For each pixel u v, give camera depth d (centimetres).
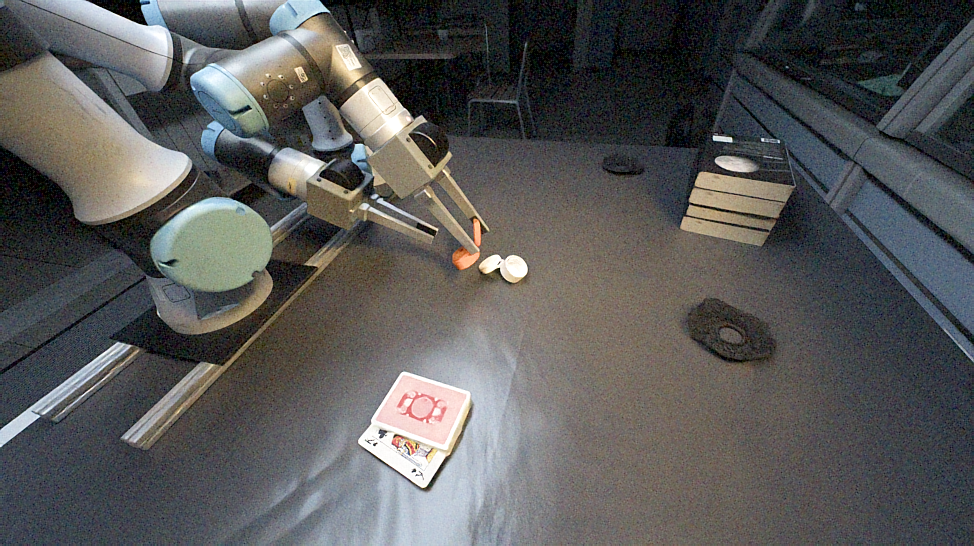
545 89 430.3
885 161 89.8
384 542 29.2
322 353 44.4
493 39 484.4
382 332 46.7
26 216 230.4
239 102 30.6
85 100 24.4
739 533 28.7
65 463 35.2
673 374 40.1
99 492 33.0
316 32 35.1
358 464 34.0
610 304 49.0
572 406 37.7
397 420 35.5
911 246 84.8
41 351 140.6
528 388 39.5
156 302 42.6
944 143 82.4
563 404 37.9
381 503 31.4
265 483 33.0
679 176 78.1
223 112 31.3
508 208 70.3
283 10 33.9
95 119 24.8
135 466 34.7
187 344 43.1
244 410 38.8
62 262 188.6
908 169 83.4
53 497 32.8
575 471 32.7
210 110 32.6
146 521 31.0
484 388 39.7
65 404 39.1
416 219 52.5
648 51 580.5
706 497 30.7
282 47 33.1
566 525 29.6
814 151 125.5
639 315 47.2
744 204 55.2
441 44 253.4
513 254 58.6
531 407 37.8
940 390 37.4
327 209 49.0
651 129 308.6
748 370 40.2
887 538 28.1
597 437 35.1
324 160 56.3
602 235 61.8
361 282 54.7
